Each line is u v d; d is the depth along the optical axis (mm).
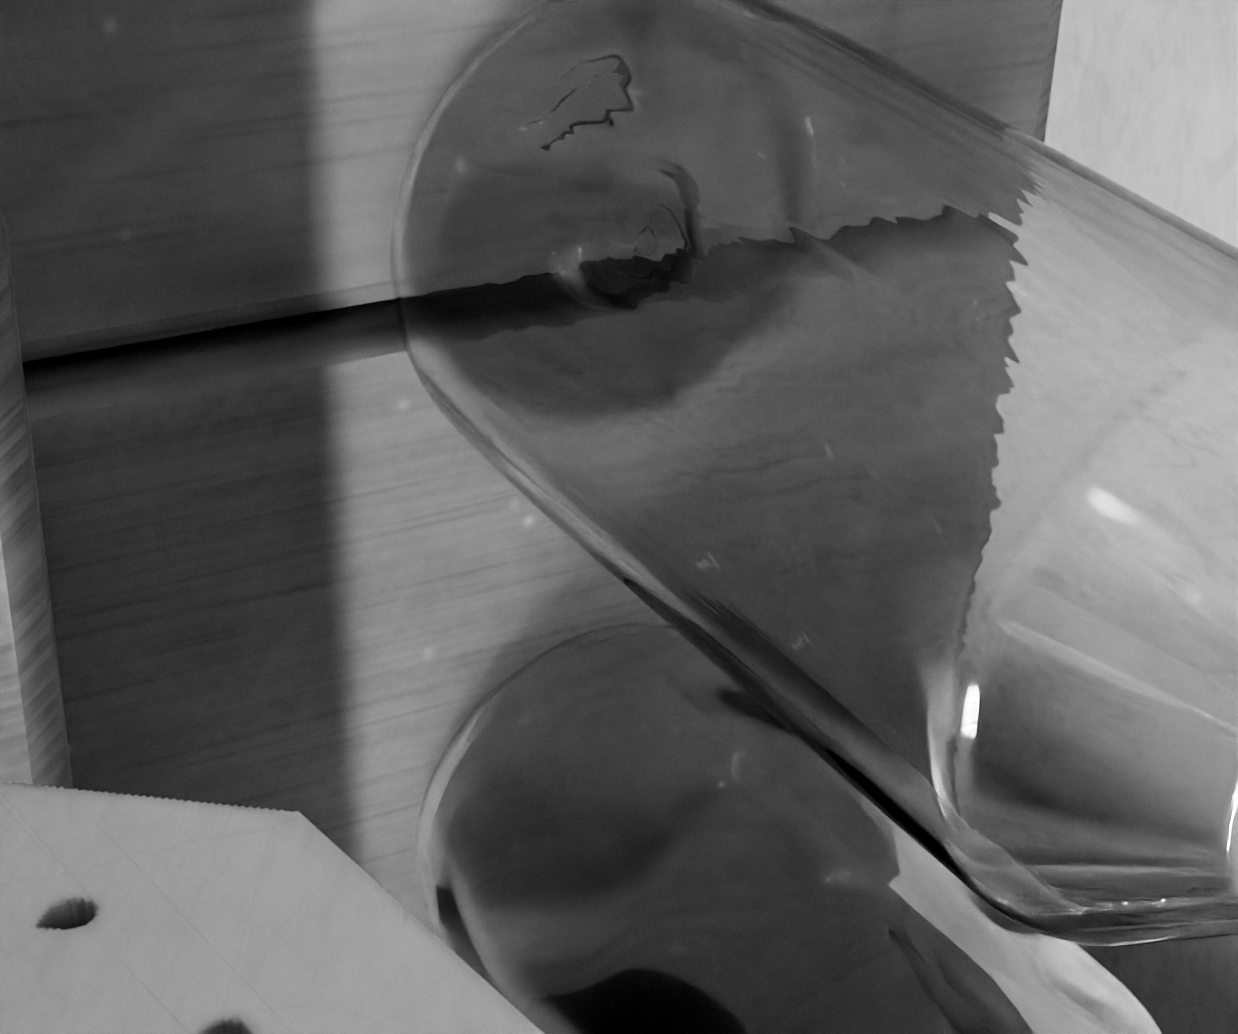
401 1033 89
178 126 211
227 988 91
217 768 241
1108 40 788
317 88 216
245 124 214
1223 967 836
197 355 223
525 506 247
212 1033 90
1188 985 852
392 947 93
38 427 216
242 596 235
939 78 251
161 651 232
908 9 245
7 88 202
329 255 224
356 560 240
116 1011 90
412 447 237
